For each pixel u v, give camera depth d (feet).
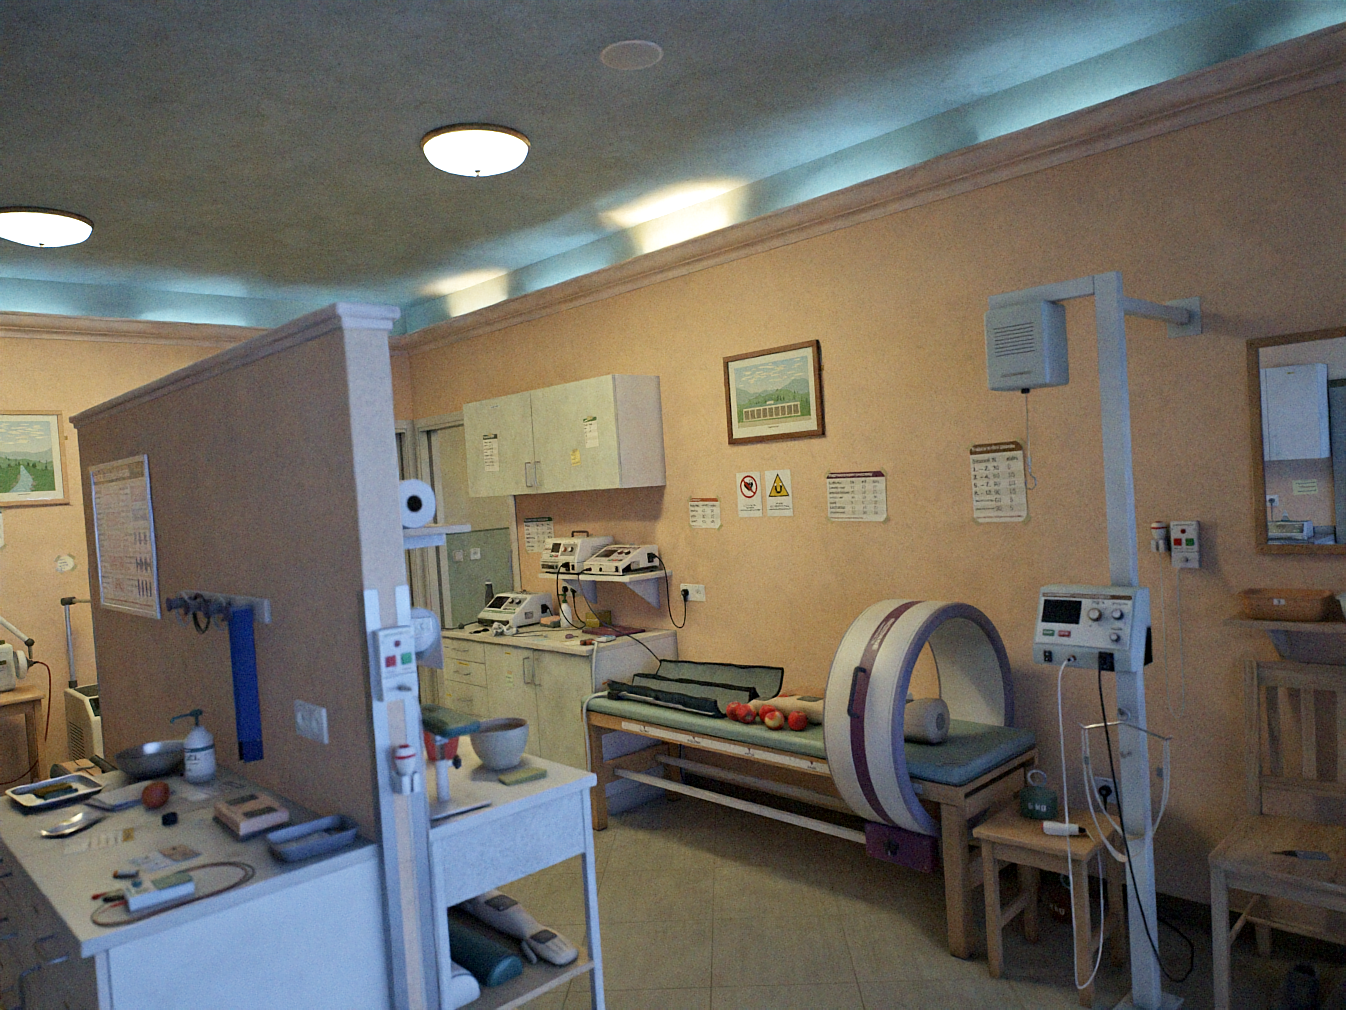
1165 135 9.954
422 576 21.934
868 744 9.995
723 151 12.659
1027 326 8.911
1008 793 10.603
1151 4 9.300
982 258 11.526
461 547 22.709
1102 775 10.893
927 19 9.297
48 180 12.049
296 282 18.412
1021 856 9.213
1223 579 9.841
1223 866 8.376
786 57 9.933
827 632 13.629
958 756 10.151
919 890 11.530
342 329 6.423
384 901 6.541
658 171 13.293
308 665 7.232
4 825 7.503
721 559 15.064
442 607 22.024
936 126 11.850
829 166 13.057
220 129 10.810
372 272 18.021
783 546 14.117
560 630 16.744
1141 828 8.624
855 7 8.958
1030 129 10.545
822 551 13.596
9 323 16.305
